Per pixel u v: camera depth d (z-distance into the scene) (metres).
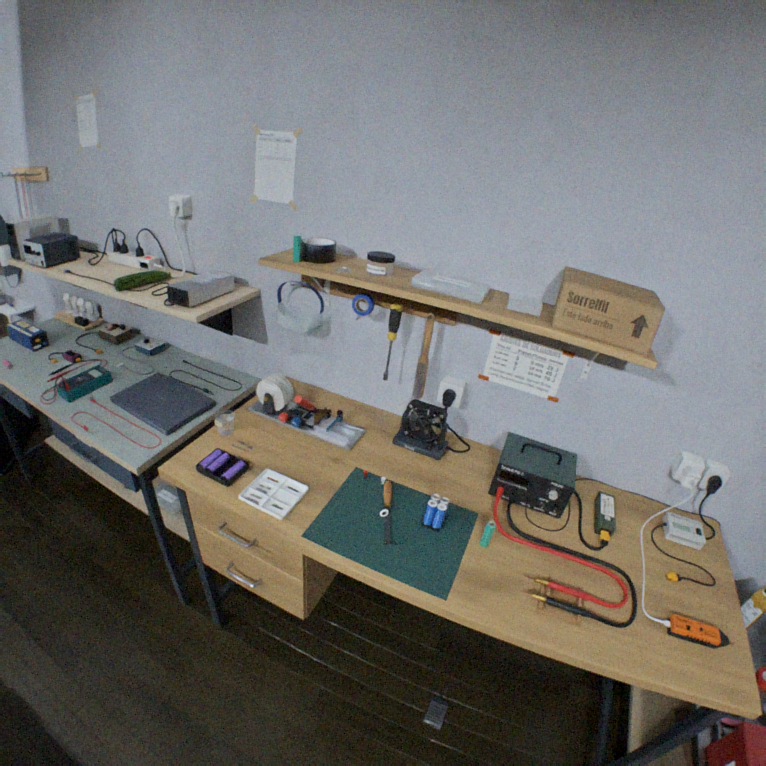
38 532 1.702
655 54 0.680
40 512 1.801
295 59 1.008
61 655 1.261
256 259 1.358
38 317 2.246
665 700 1.186
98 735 1.064
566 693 1.353
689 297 0.866
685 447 1.011
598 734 1.099
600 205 0.875
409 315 1.215
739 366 0.867
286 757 1.122
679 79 0.682
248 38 1.027
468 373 1.213
